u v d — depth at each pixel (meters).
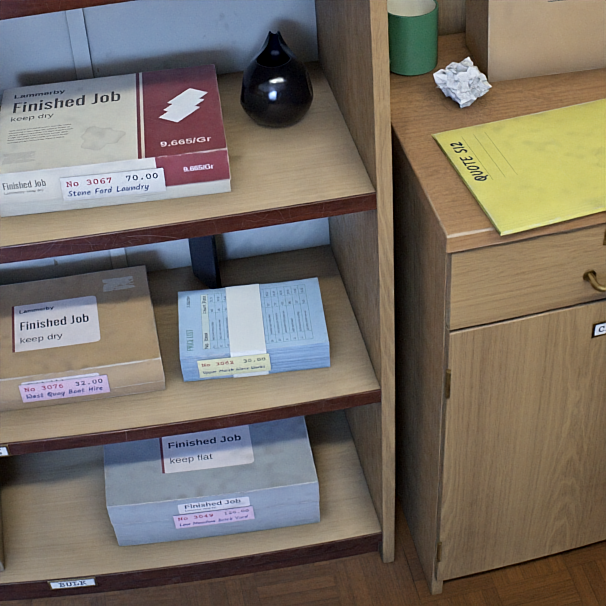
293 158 1.481
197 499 1.693
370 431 1.713
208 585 1.754
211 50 1.672
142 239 1.376
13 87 1.649
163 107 1.491
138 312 1.654
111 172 1.392
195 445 1.793
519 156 1.415
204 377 1.605
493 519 1.589
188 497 1.693
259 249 1.854
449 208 1.342
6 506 1.818
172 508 1.697
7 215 1.408
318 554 1.773
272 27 1.671
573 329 1.419
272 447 1.779
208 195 1.422
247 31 1.667
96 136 1.440
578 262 1.365
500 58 1.575
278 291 1.698
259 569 1.770
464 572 1.648
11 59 1.628
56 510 1.809
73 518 1.792
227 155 1.398
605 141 1.427
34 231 1.378
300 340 1.598
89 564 1.701
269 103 1.501
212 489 1.705
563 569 1.709
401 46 1.600
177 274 1.829
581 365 1.456
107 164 1.386
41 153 1.413
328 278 1.793
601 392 1.491
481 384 1.438
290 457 1.756
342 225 1.708
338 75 1.552
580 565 1.711
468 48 1.683
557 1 1.533
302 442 1.784
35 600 1.732
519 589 1.685
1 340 1.611
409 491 1.784
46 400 1.569
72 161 1.392
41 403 1.570
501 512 1.584
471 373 1.424
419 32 1.587
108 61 1.654
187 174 1.405
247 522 1.737
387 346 1.523
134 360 1.561
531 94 1.554
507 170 1.390
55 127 1.467
